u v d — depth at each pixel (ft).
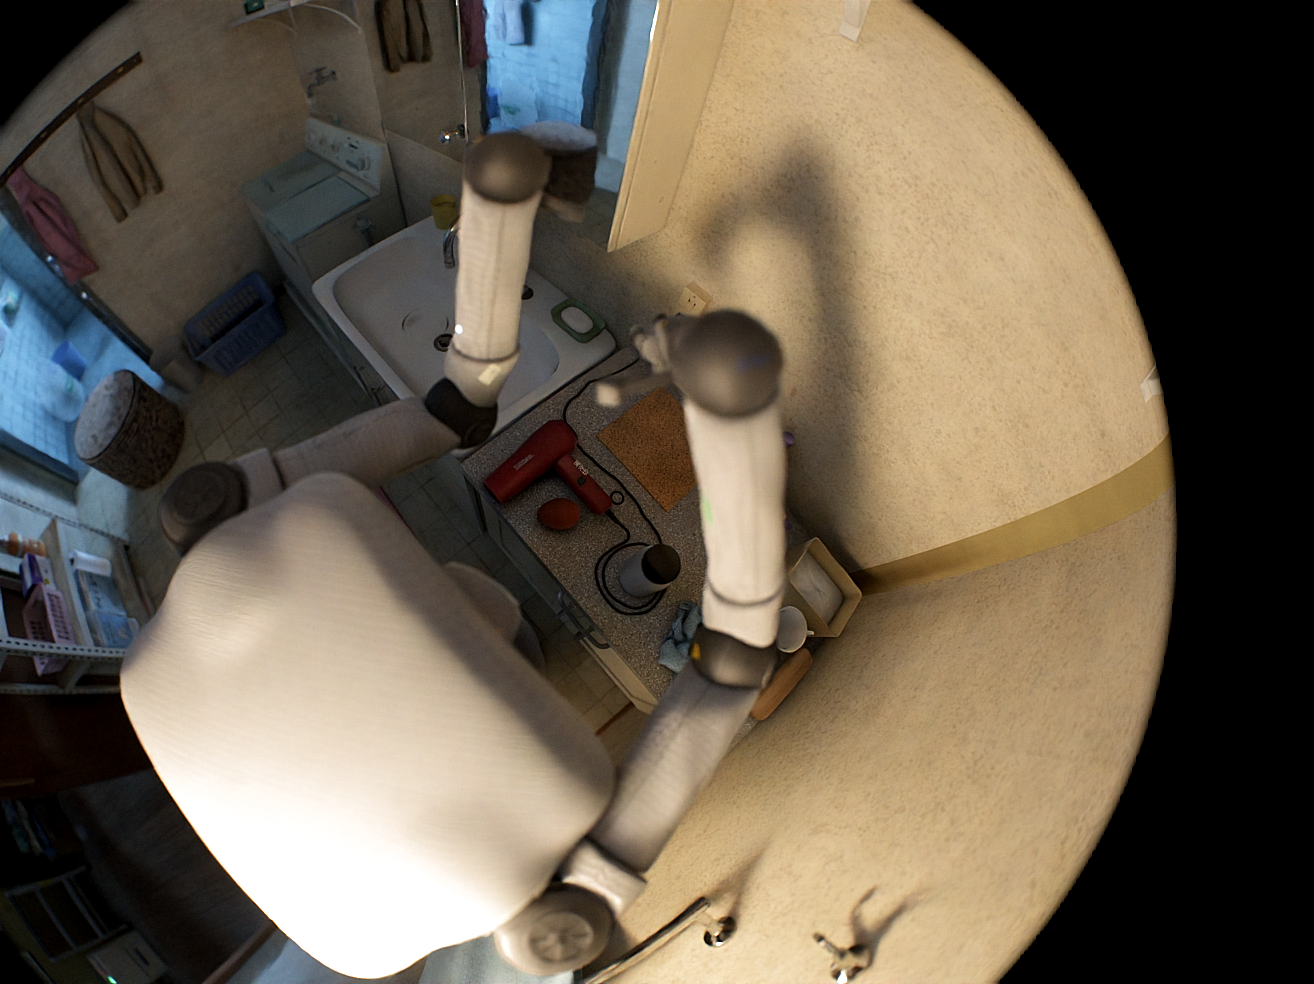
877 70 0.479
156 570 5.142
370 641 0.974
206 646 0.914
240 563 0.985
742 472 0.835
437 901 0.770
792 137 1.047
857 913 0.724
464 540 5.341
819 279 1.494
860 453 1.928
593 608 2.557
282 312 6.329
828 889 0.924
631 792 1.046
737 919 1.115
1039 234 0.383
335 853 0.800
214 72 2.251
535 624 5.095
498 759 0.914
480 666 1.001
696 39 0.810
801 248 1.455
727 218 1.661
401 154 3.353
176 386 5.595
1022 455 0.976
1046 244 0.376
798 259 1.513
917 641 1.626
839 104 0.752
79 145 1.605
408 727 0.919
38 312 5.393
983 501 1.294
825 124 0.879
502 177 0.873
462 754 0.910
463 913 0.765
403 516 5.408
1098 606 0.500
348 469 1.375
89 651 3.224
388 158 3.460
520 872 0.823
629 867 0.950
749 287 1.880
